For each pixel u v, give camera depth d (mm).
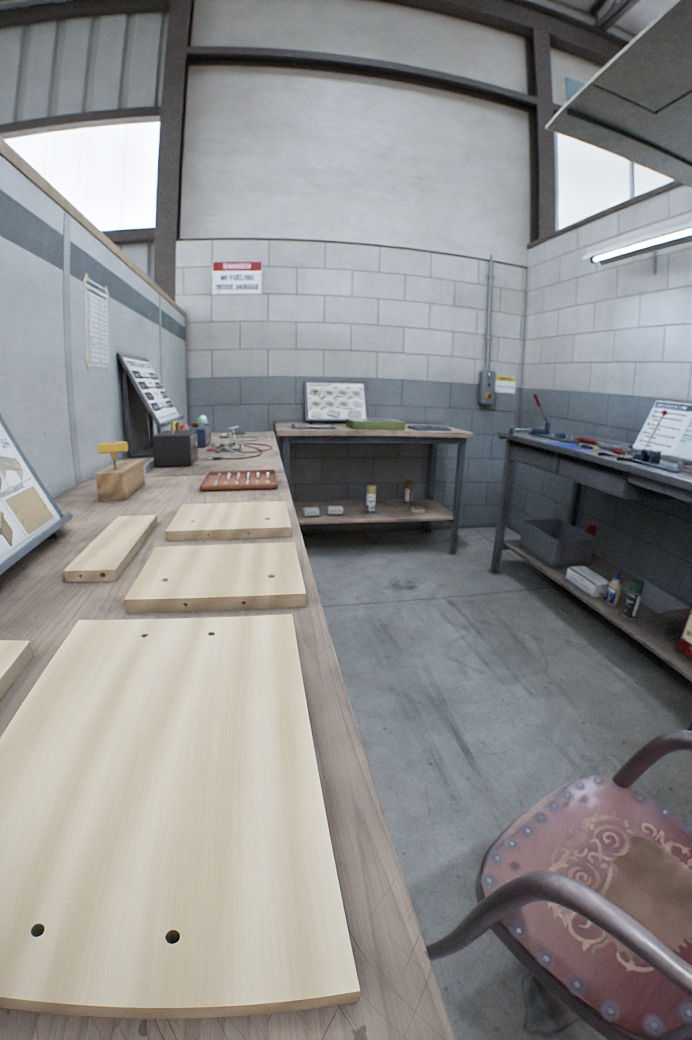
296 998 135
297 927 168
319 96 2570
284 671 376
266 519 817
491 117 2778
